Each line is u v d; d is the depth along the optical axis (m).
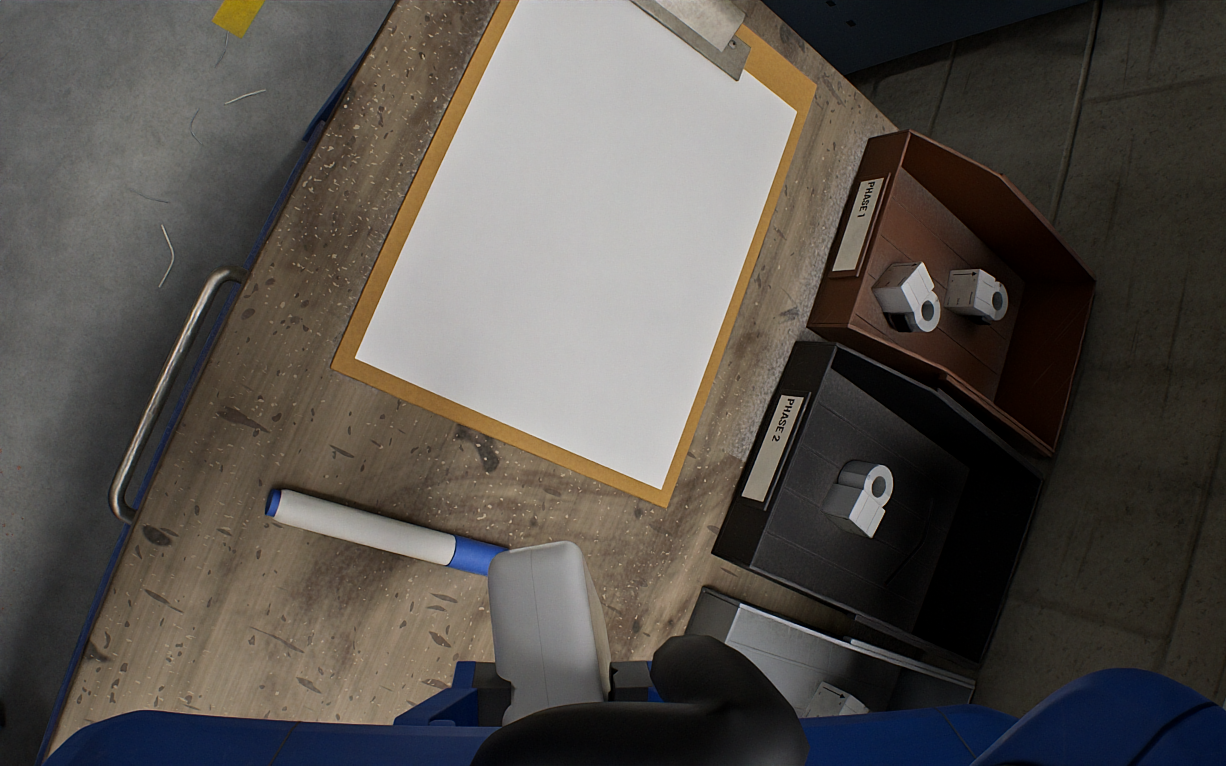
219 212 1.087
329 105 0.949
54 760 0.124
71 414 0.998
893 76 1.038
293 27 1.120
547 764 0.050
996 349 0.689
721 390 0.538
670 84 0.503
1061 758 0.051
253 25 1.091
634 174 0.493
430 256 0.431
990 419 0.606
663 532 0.520
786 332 0.565
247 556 0.392
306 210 0.400
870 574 0.618
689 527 0.531
